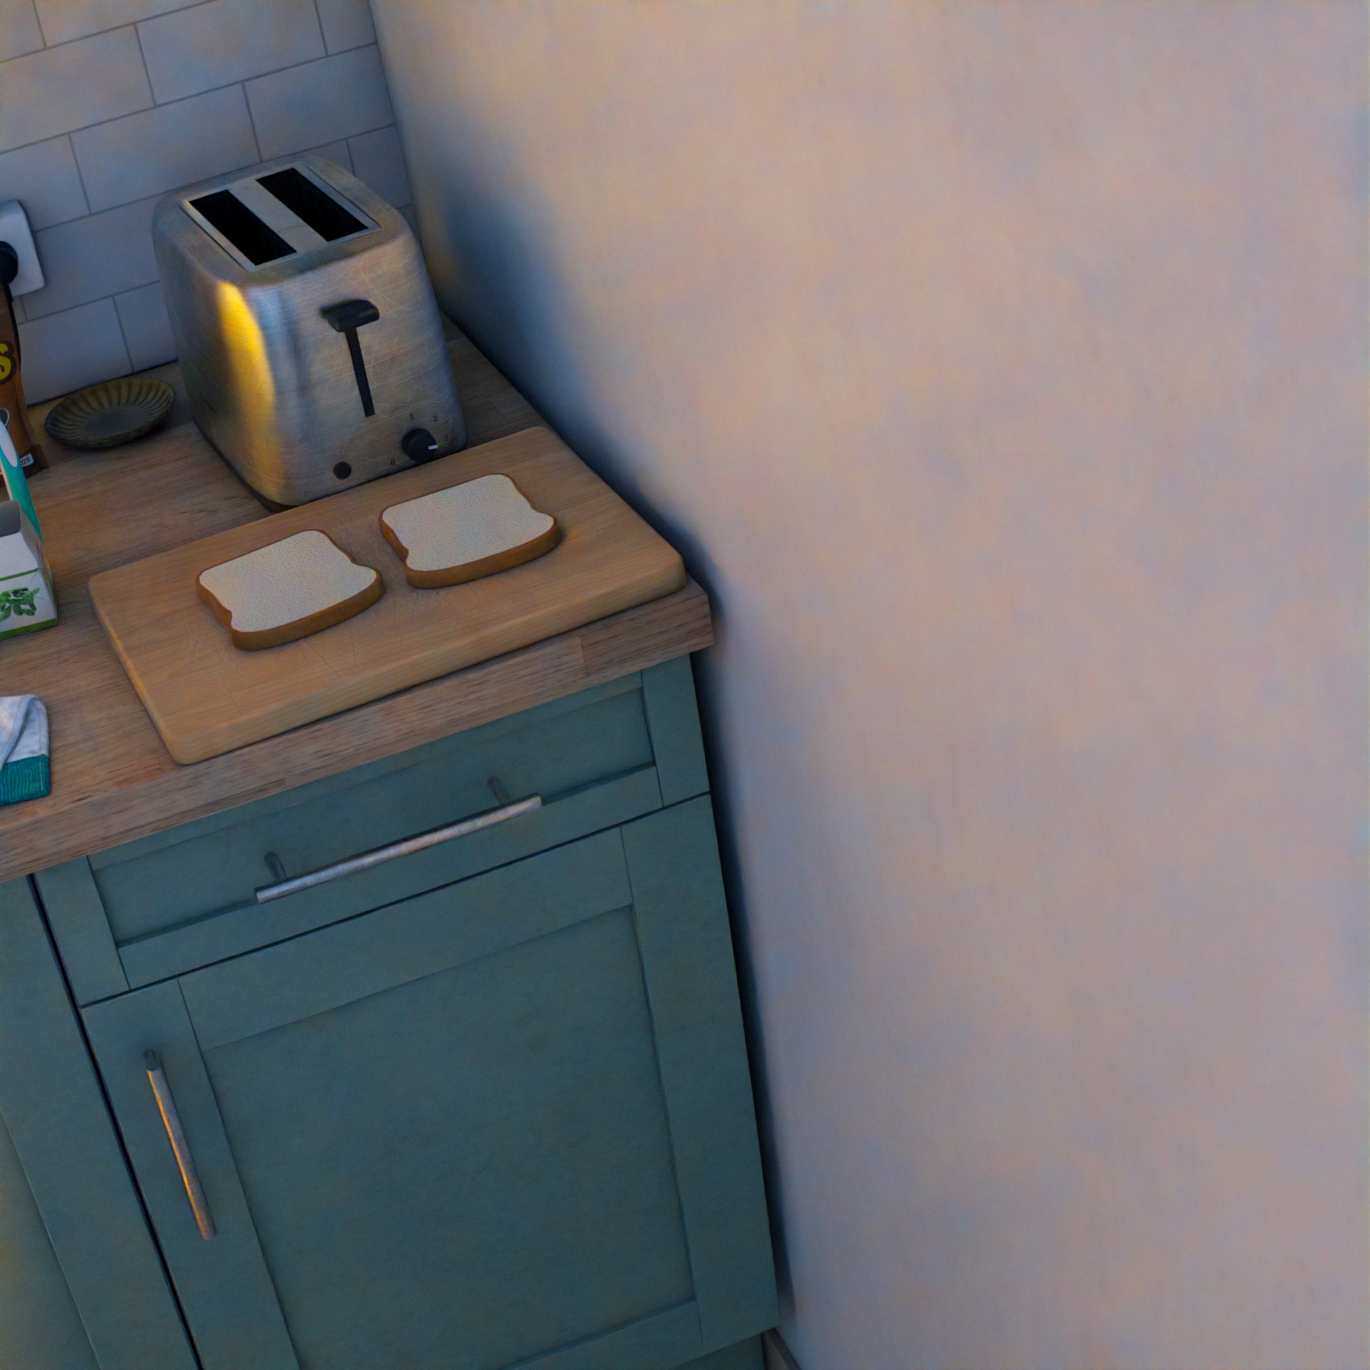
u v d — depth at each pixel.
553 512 1.734
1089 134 0.956
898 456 1.265
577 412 1.853
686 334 1.546
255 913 1.700
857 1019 1.613
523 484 1.780
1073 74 0.953
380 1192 1.837
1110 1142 1.228
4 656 1.777
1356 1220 0.965
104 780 1.604
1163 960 1.108
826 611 1.446
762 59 1.277
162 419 2.035
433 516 1.742
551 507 1.741
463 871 1.726
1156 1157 1.172
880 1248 1.703
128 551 1.876
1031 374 1.079
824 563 1.425
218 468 1.964
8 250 2.039
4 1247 1.778
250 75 2.080
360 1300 1.878
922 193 1.135
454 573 1.673
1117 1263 1.257
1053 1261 1.357
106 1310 1.814
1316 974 0.957
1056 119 0.980
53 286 2.114
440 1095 1.812
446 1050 1.796
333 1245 1.848
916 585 1.293
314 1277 1.857
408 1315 1.897
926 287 1.165
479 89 1.833
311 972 1.730
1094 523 1.060
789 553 1.481
